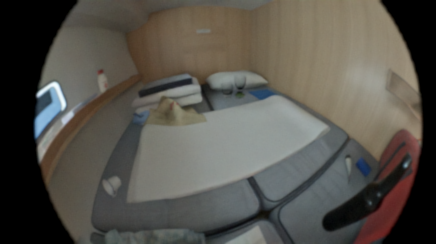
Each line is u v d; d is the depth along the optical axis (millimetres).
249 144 447
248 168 357
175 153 404
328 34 401
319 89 636
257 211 244
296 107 620
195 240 170
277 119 584
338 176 272
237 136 490
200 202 265
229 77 950
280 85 1021
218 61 1253
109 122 463
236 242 133
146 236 139
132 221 172
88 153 248
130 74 793
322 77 583
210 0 703
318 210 201
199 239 175
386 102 177
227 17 970
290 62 815
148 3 453
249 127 534
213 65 1260
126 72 723
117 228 129
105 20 226
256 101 804
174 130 481
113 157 362
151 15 661
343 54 370
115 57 552
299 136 470
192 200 268
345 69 398
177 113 540
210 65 1247
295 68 788
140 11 474
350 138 456
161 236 152
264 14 831
